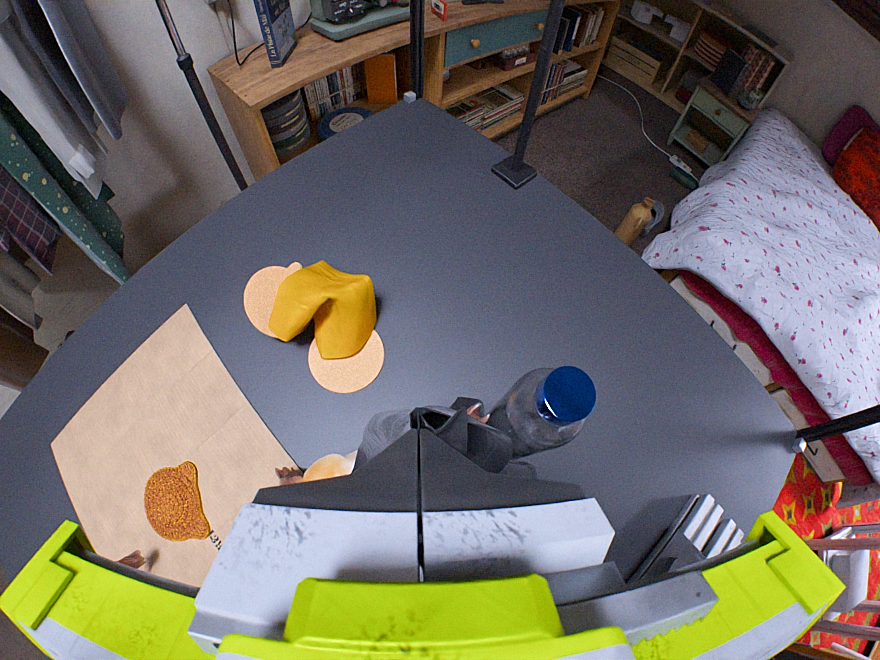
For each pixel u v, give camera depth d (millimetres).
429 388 467
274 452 421
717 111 1392
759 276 956
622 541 391
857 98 1048
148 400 433
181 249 541
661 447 440
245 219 566
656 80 2044
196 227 560
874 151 998
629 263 557
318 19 816
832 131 1267
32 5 220
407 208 580
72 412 415
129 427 414
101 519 354
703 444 441
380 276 528
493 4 997
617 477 425
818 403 921
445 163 626
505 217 581
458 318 507
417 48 592
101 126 683
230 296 508
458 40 981
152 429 417
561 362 486
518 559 61
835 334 892
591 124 1810
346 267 533
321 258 538
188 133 933
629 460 434
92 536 341
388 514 69
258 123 770
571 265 549
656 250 1214
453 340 494
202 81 838
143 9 538
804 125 1496
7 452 365
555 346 495
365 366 471
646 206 1251
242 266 529
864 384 810
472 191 601
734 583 51
